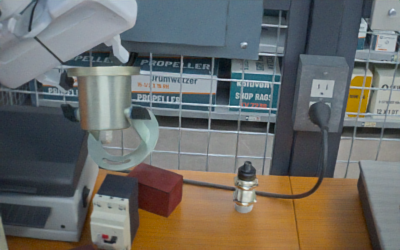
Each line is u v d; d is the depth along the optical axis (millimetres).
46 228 696
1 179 664
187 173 900
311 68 820
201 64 2745
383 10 824
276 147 937
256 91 2681
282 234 772
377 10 824
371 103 2778
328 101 842
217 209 817
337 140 932
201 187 867
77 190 706
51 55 601
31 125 753
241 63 2744
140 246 725
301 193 870
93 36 589
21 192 661
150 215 790
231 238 757
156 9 806
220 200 839
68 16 570
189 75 2630
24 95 2708
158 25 815
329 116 819
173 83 2647
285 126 921
